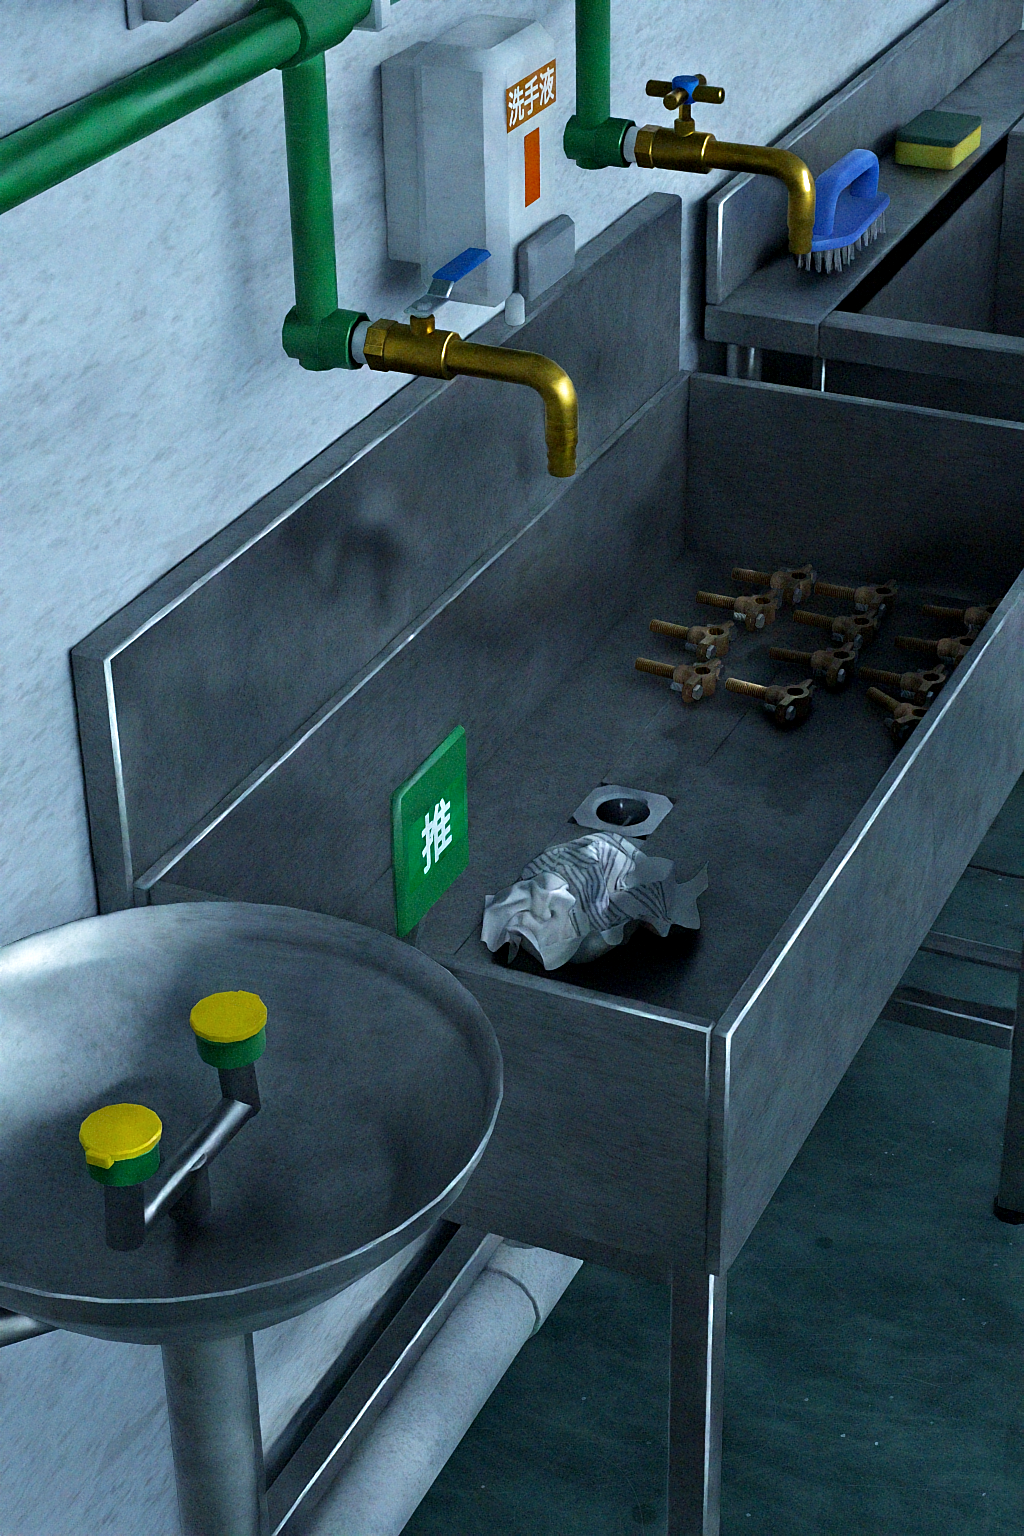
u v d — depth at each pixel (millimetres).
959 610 2323
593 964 1897
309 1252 1287
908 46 2818
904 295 2646
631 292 2256
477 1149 1226
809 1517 2312
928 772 1848
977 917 3105
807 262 2527
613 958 1903
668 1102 1579
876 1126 2775
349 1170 1336
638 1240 1641
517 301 1899
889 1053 2882
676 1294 1663
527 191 1850
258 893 1823
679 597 2387
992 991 2977
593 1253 1677
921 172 2766
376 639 1940
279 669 1811
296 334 1710
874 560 2394
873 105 2747
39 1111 1365
